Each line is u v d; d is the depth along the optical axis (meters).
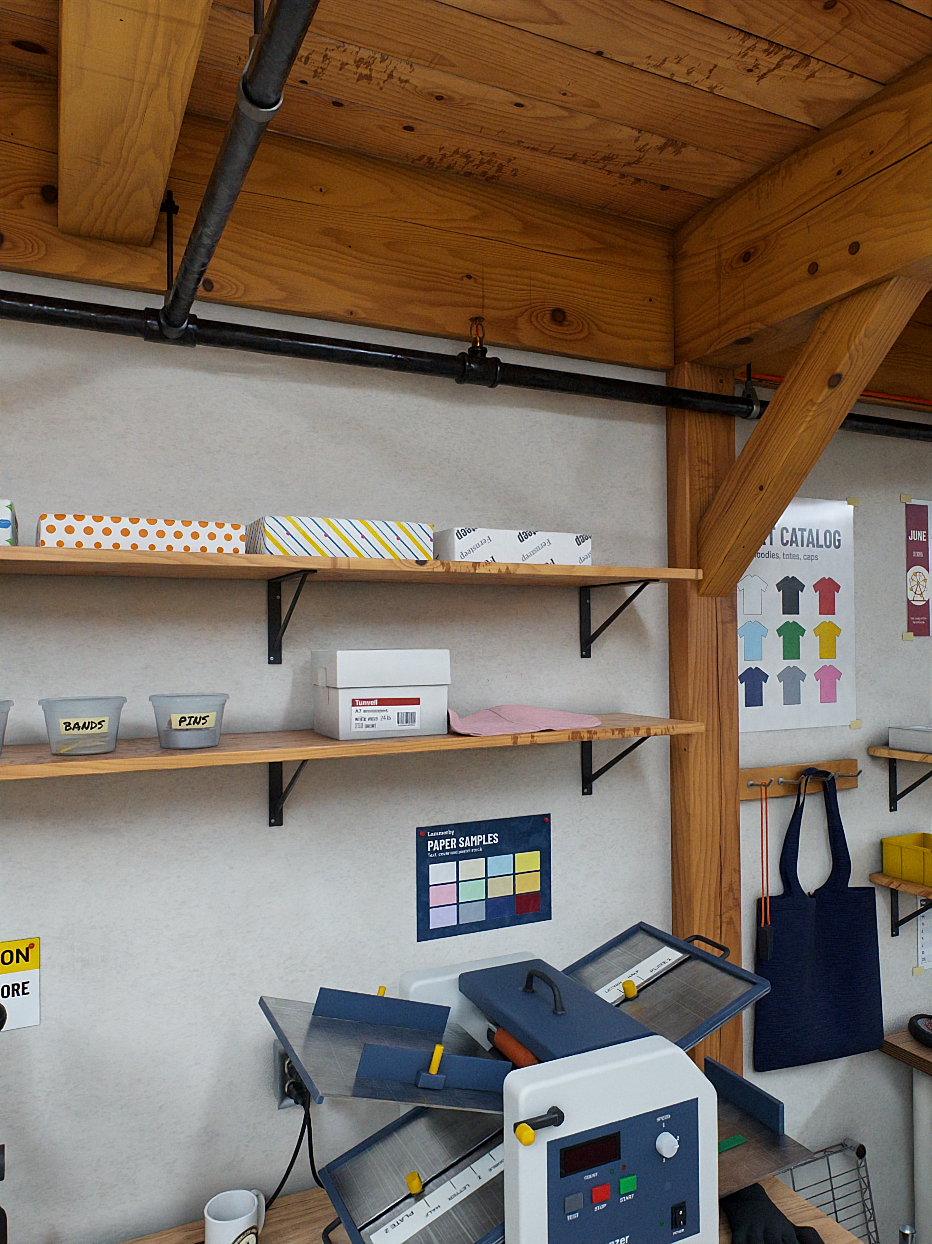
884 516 2.270
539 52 1.358
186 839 1.512
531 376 1.700
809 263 1.598
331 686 1.438
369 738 1.437
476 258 1.737
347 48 1.345
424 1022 1.482
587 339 1.847
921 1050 2.125
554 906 1.827
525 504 1.811
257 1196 1.440
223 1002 1.535
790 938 2.048
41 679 1.419
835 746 2.182
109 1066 1.454
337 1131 1.620
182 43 0.971
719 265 1.812
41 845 1.416
